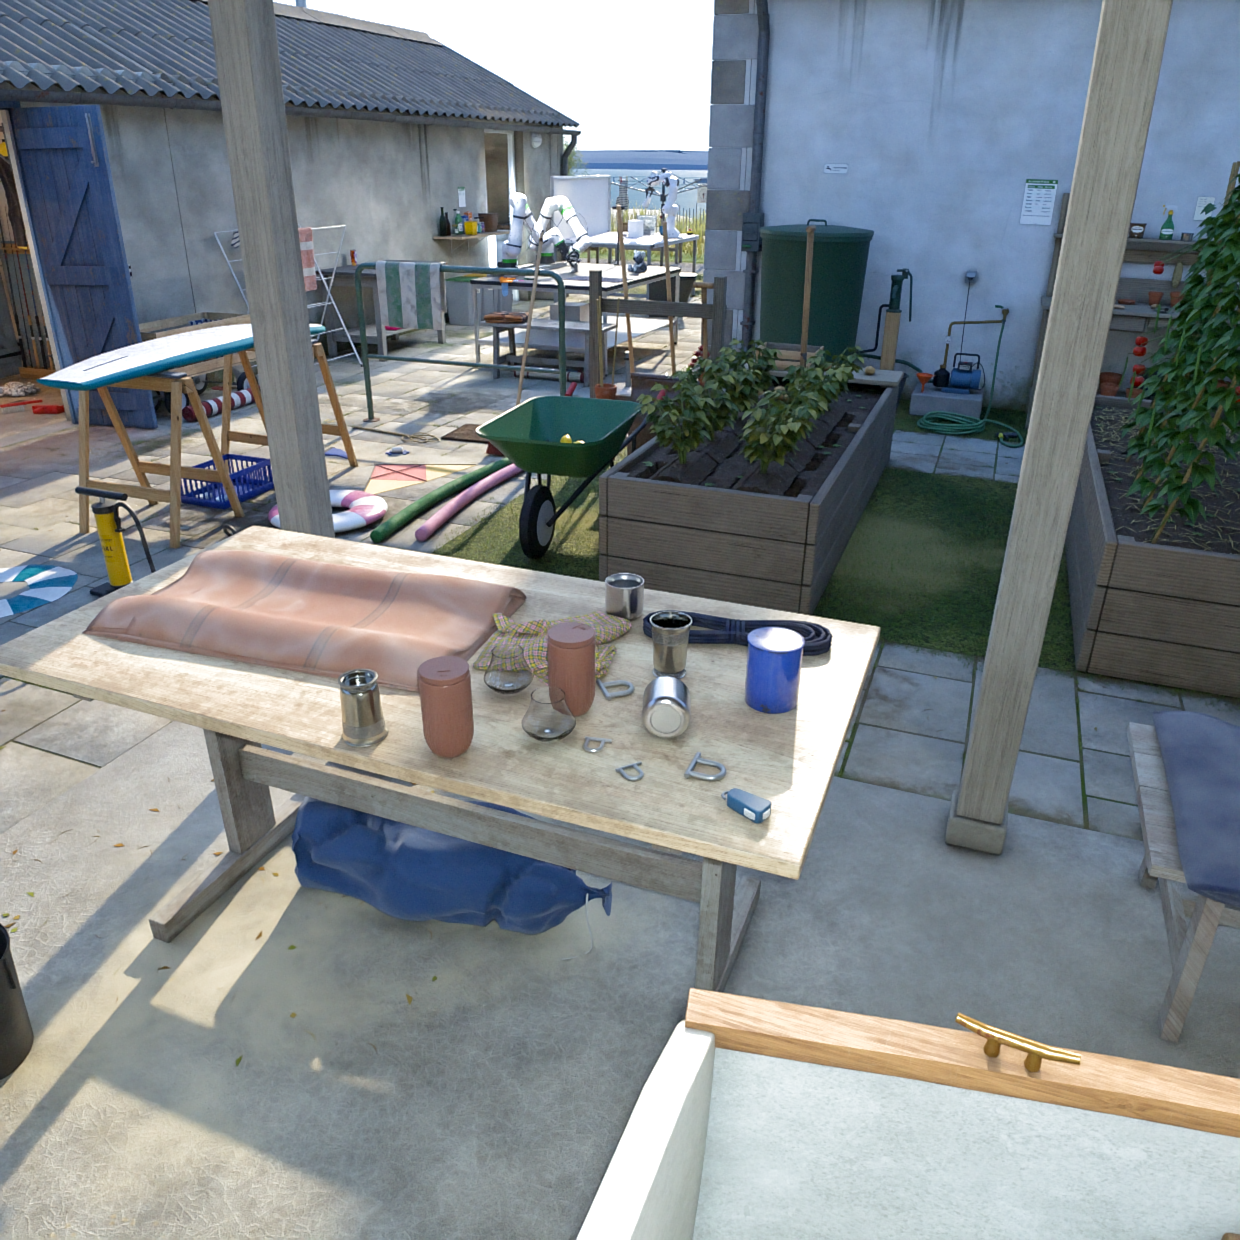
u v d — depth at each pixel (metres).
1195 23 5.951
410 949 2.252
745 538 3.784
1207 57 6.000
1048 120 6.467
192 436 6.415
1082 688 3.397
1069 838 2.640
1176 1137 0.866
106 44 6.985
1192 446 3.564
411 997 2.119
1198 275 4.364
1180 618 3.304
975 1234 0.949
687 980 2.175
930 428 6.651
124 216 6.750
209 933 2.286
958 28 6.440
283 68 8.481
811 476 4.046
